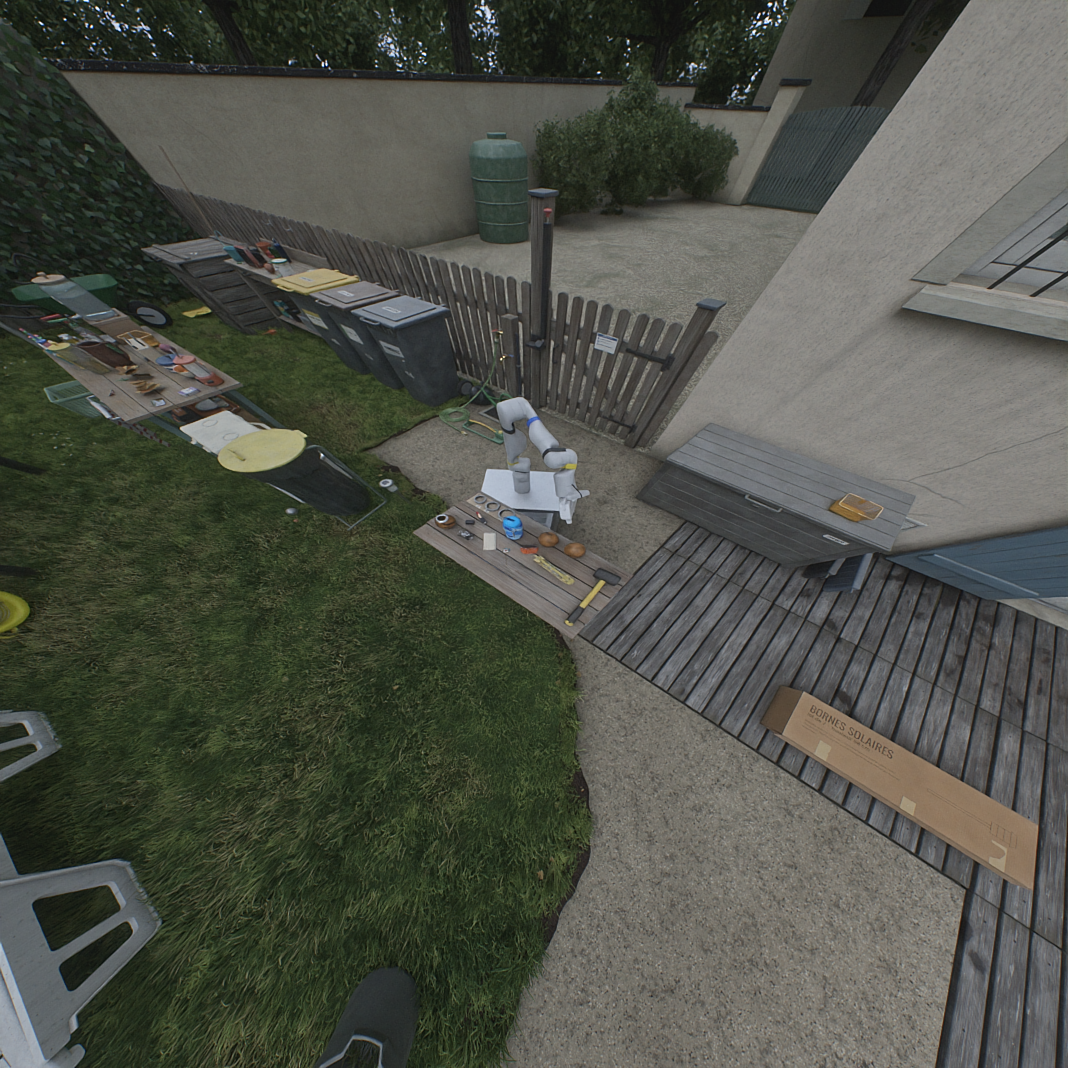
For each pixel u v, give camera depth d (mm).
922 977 1037
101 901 1109
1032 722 1459
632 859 1186
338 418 2681
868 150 862
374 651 1610
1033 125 721
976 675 1573
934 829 1146
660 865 1178
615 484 2301
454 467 2379
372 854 1188
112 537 1949
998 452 1251
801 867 1180
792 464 1638
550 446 880
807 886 1152
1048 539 1350
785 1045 960
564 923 1093
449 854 1157
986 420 1191
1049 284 897
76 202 3097
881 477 1598
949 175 827
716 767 1351
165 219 3563
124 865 1153
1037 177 764
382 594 1789
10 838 1174
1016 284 969
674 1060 942
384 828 1230
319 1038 946
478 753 1371
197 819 1235
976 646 1656
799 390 1472
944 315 1000
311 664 1538
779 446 1776
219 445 1565
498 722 1439
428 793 1292
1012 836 1138
